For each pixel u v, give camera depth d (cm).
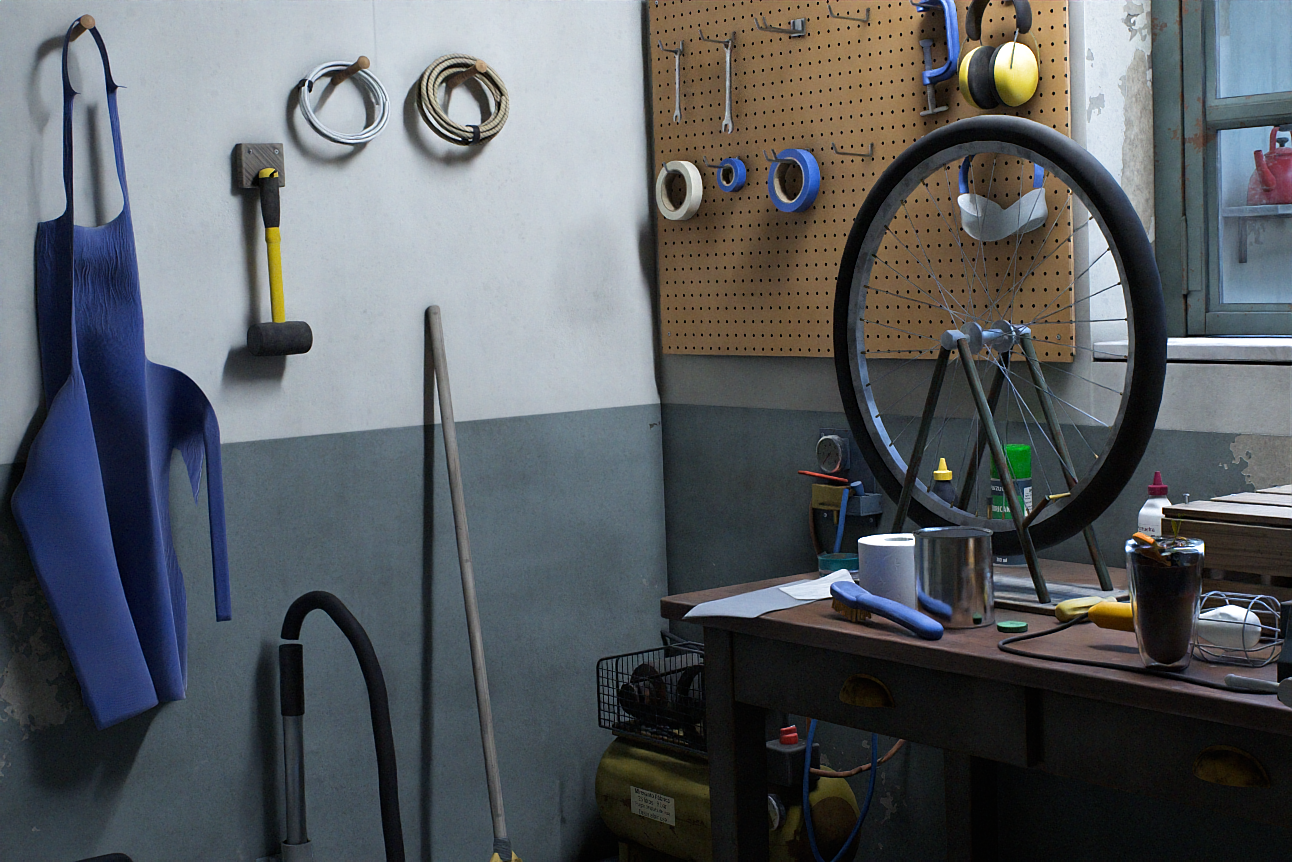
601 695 400.1
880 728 275.1
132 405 330.8
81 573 324.2
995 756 258.7
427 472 373.6
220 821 351.2
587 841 399.5
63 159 325.6
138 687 328.2
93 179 332.7
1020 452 319.7
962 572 270.2
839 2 353.4
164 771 344.4
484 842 384.7
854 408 315.9
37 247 326.8
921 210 341.8
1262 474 294.8
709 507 396.4
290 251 355.0
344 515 363.5
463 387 377.9
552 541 391.4
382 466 367.8
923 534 275.7
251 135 349.5
